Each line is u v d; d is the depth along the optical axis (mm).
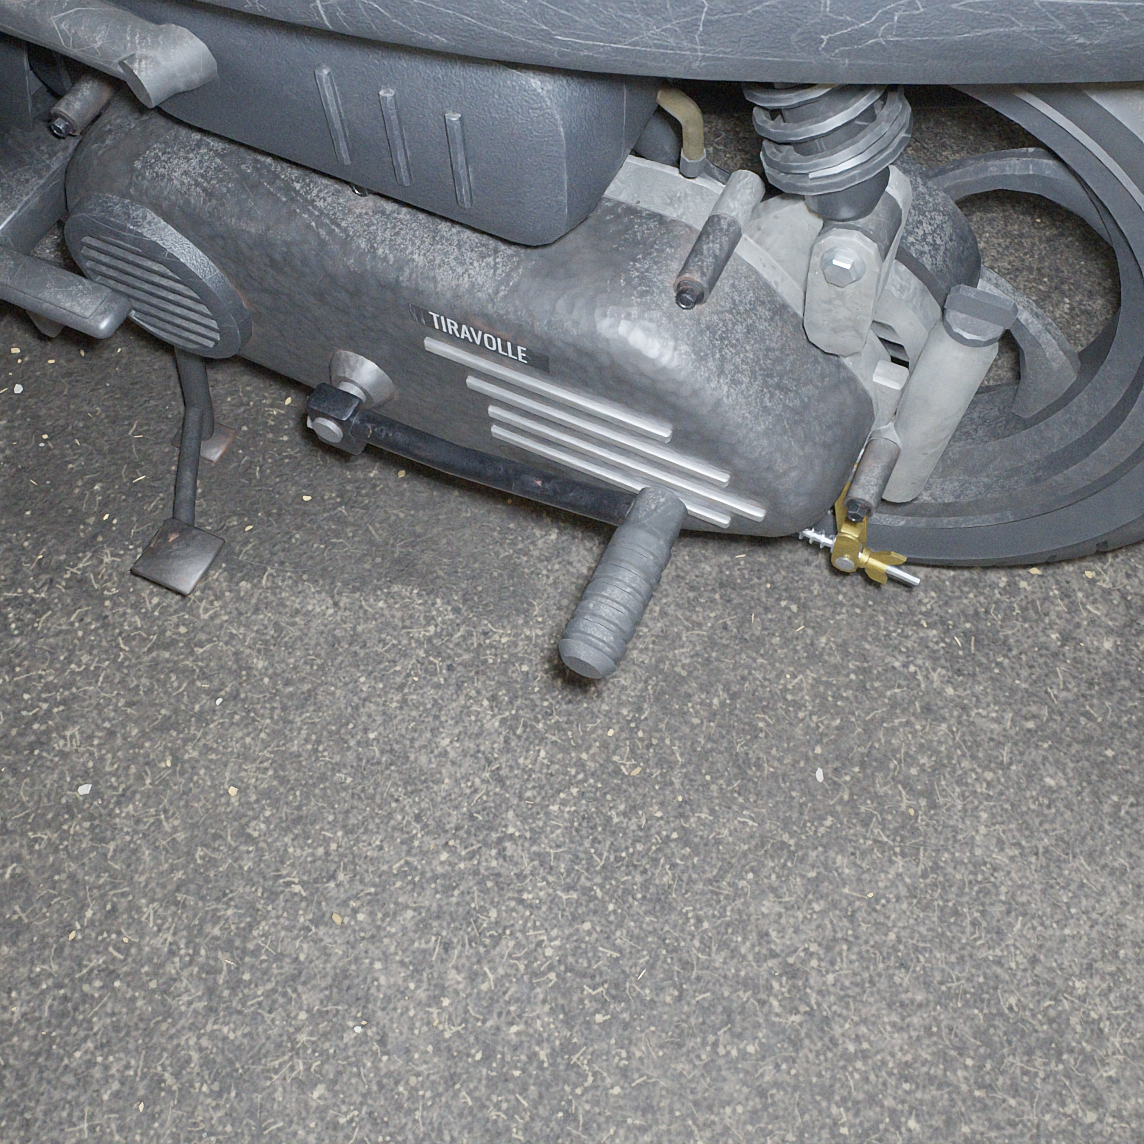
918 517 676
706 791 731
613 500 479
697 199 483
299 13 310
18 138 600
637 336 461
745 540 812
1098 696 759
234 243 519
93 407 865
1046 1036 666
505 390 520
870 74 292
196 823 723
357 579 799
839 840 717
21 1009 675
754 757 741
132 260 550
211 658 773
